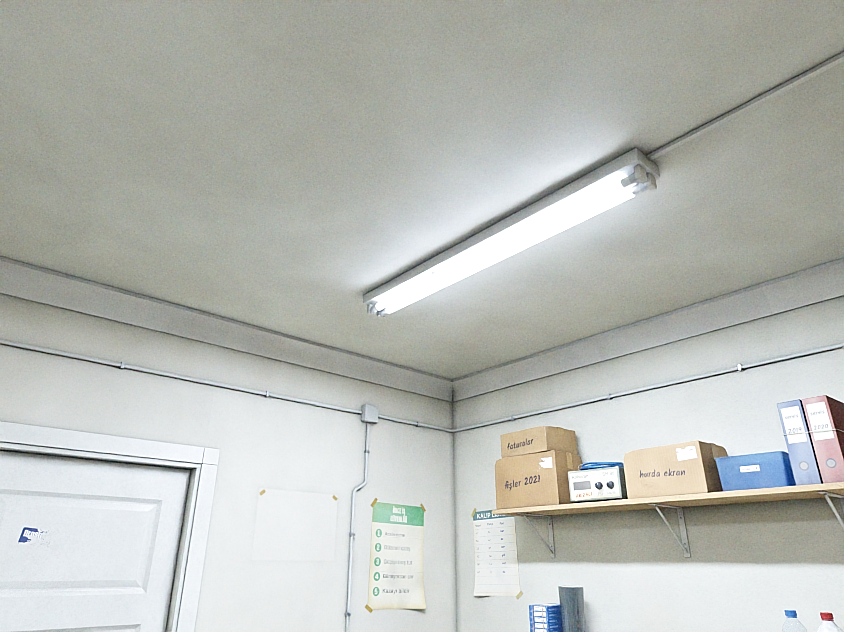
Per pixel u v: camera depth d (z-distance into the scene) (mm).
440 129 1477
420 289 2167
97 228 1927
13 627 1940
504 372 3258
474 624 3009
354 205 1794
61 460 2171
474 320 2641
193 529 2343
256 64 1287
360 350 3024
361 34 1213
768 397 2235
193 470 2456
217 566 2377
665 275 2219
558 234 1946
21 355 2138
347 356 3051
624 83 1333
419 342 2909
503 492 2760
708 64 1281
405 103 1394
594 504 2378
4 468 2050
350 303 2475
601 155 1568
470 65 1287
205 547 2354
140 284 2316
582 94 1364
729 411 2330
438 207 1802
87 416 2223
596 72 1303
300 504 2702
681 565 2314
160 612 2240
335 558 2740
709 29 1197
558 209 1735
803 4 1142
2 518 2008
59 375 2201
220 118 1445
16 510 2040
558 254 2072
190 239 1990
